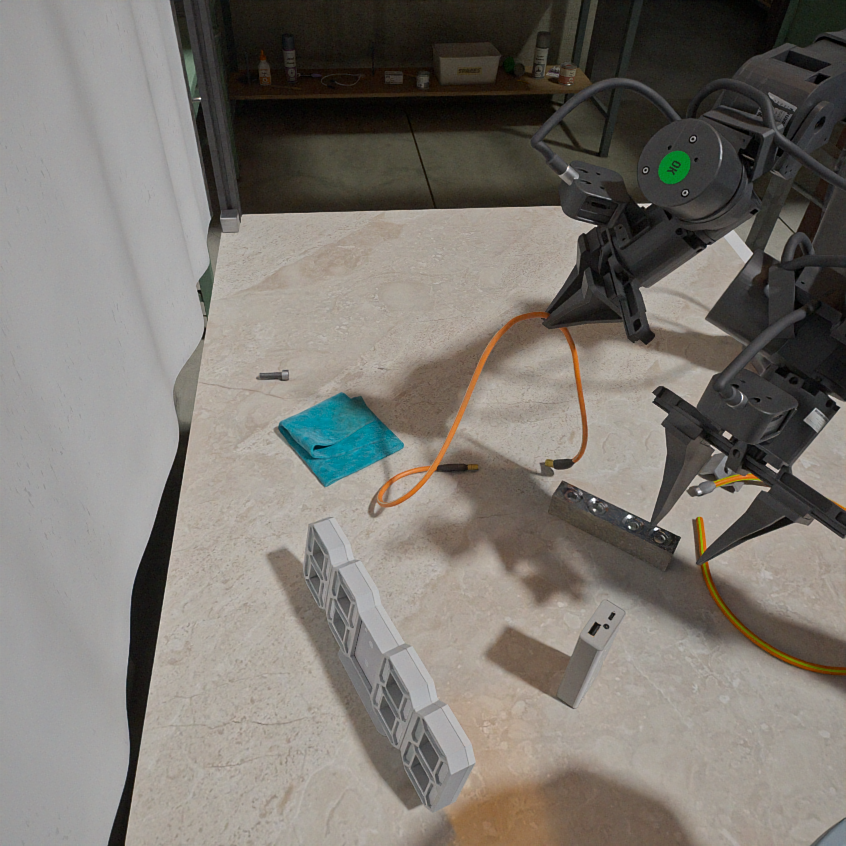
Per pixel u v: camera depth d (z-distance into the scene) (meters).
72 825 0.479
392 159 3.247
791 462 0.516
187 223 1.009
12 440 0.443
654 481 0.817
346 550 0.619
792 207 3.044
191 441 0.838
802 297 0.483
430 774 0.528
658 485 0.813
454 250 1.158
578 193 0.545
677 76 4.145
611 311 0.643
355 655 0.618
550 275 1.115
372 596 0.586
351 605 0.591
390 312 1.032
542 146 0.533
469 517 0.772
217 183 1.142
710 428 0.550
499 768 0.588
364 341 0.982
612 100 3.153
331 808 0.562
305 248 1.147
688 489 0.810
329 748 0.595
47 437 0.510
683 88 4.009
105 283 0.618
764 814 0.569
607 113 3.216
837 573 0.736
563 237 1.198
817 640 0.680
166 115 0.905
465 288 1.082
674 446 0.551
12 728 0.401
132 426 0.688
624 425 0.881
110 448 0.632
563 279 1.108
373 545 0.741
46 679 0.438
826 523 0.496
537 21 3.521
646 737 0.610
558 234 1.205
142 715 1.425
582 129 3.557
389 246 1.160
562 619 0.687
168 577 0.706
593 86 0.527
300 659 0.650
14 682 0.401
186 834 0.546
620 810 0.568
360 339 0.985
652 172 0.518
